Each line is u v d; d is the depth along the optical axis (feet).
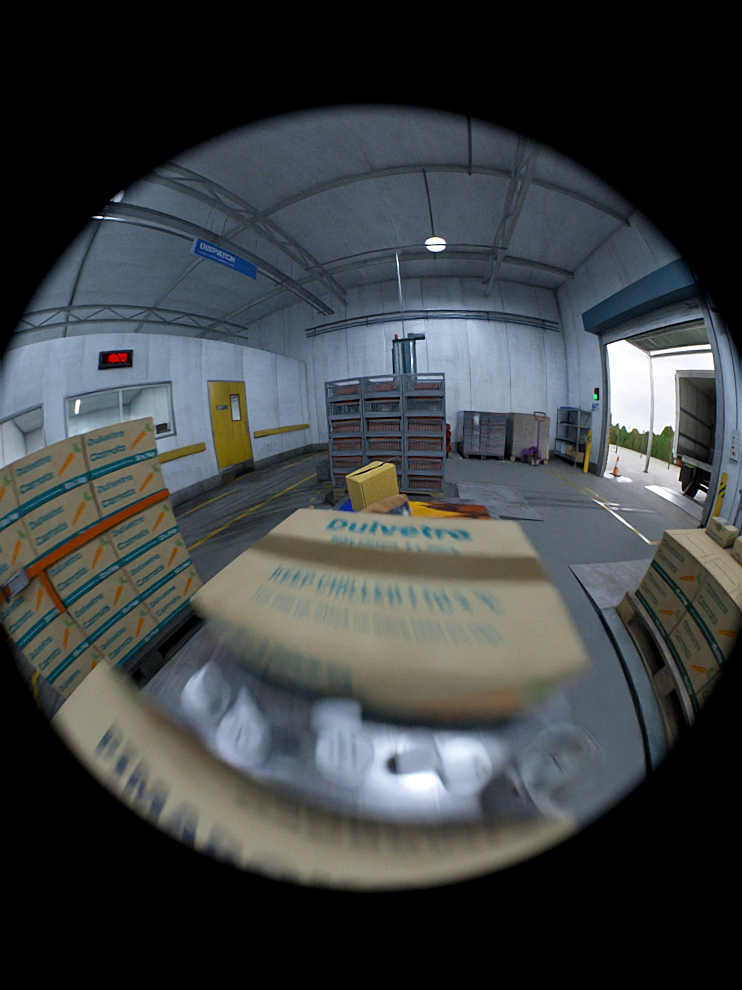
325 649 0.361
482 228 6.060
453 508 1.804
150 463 2.275
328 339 18.795
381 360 18.414
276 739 0.264
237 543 5.931
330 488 10.500
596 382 9.612
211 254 3.812
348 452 7.449
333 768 0.255
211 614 0.464
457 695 0.313
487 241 7.291
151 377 6.590
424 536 0.747
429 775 0.233
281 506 8.629
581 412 12.428
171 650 2.223
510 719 0.341
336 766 0.261
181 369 8.245
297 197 3.802
